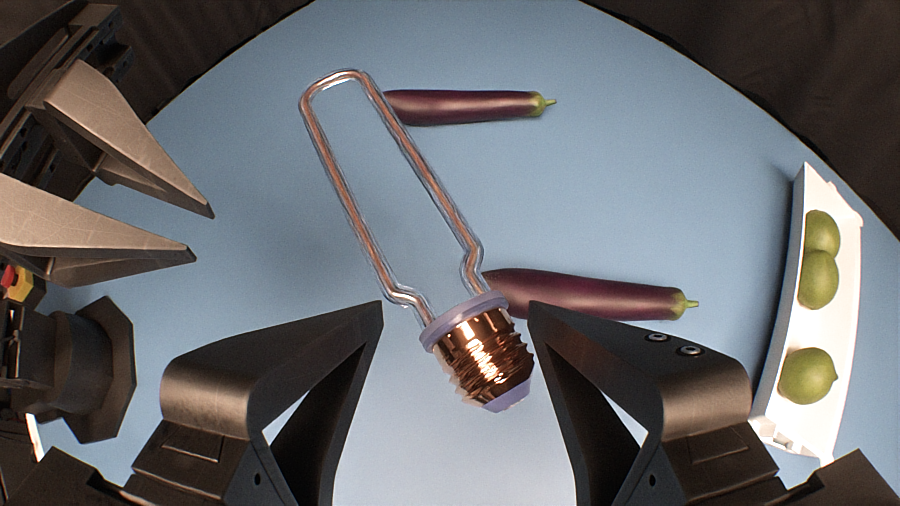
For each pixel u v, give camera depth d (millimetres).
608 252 395
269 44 623
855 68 310
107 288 420
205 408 51
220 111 549
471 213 427
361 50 577
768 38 404
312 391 96
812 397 251
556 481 302
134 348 379
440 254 408
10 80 71
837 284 290
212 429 51
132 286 418
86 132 82
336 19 634
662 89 501
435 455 321
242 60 611
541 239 407
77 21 91
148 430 332
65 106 75
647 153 449
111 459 312
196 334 384
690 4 479
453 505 299
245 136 513
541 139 466
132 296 411
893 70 256
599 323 91
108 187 510
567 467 307
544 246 404
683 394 51
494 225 418
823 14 305
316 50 592
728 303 358
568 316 101
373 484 311
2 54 63
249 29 636
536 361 353
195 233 445
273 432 335
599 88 504
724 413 50
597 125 473
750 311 350
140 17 446
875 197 385
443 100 451
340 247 420
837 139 400
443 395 345
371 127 495
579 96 498
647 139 459
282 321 386
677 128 466
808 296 313
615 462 77
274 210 449
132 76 508
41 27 76
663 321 358
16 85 314
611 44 551
